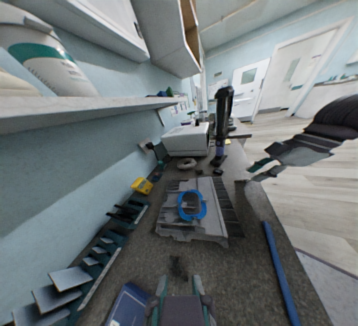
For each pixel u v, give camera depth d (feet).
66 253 0.689
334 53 6.072
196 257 0.590
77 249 0.744
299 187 3.118
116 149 1.021
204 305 0.311
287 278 0.461
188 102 3.535
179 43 1.274
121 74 1.058
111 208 0.983
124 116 1.102
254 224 0.672
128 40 0.864
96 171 0.853
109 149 0.954
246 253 0.560
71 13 0.568
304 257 1.488
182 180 1.125
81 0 0.562
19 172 0.517
